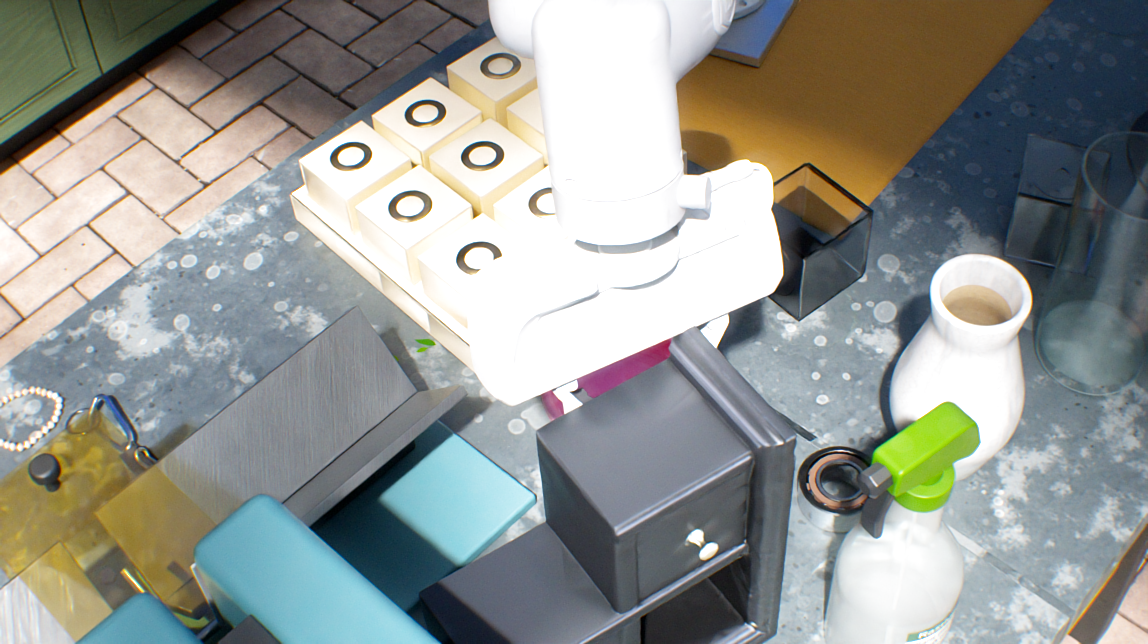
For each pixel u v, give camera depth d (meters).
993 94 1.380
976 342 0.973
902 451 0.825
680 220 0.872
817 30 1.448
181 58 2.894
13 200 2.654
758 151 1.339
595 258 0.864
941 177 1.310
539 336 0.853
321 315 1.234
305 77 2.839
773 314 1.214
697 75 1.409
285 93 2.804
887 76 1.400
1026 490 1.092
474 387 1.178
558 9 0.772
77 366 1.209
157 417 1.171
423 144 1.254
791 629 1.027
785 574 1.056
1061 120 1.354
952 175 1.311
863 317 1.208
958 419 0.840
